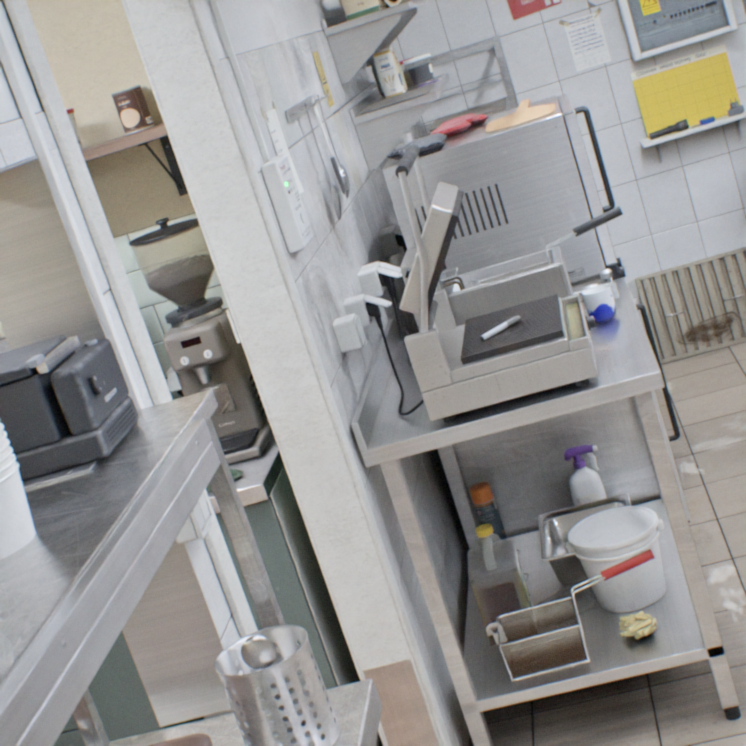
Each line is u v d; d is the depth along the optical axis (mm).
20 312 1780
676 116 5769
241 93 2996
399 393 3495
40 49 1815
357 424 3102
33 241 1752
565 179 3895
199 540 1925
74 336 1685
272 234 2867
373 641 3096
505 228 3951
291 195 3024
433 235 3018
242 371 3343
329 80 4314
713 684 3404
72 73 3483
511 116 4119
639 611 3454
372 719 1805
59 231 1744
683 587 3503
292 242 3007
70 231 1749
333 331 3266
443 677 3408
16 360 1621
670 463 3068
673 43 5631
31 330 1785
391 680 3117
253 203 2848
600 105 5827
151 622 1884
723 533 4207
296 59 3824
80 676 1129
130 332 1867
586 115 4387
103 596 1218
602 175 4434
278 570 3136
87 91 3491
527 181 3908
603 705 3473
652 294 5986
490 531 3585
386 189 4922
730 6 5567
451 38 5814
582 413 4069
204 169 2839
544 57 5797
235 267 2890
